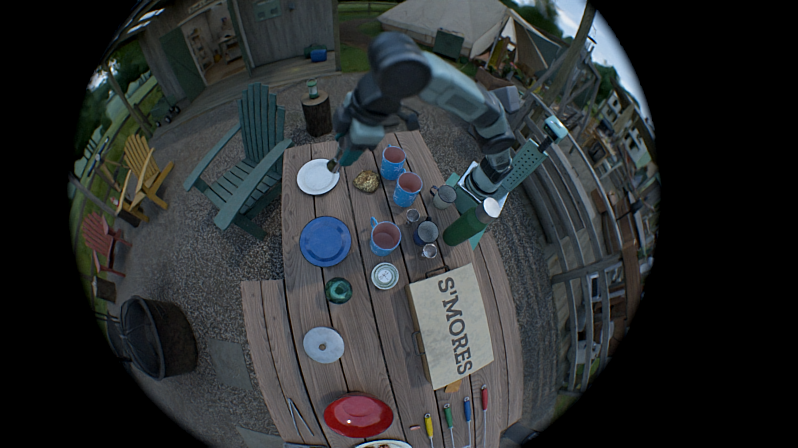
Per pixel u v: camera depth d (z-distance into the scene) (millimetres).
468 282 509
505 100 1416
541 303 1050
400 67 164
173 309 856
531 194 1573
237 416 482
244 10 1989
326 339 424
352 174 829
